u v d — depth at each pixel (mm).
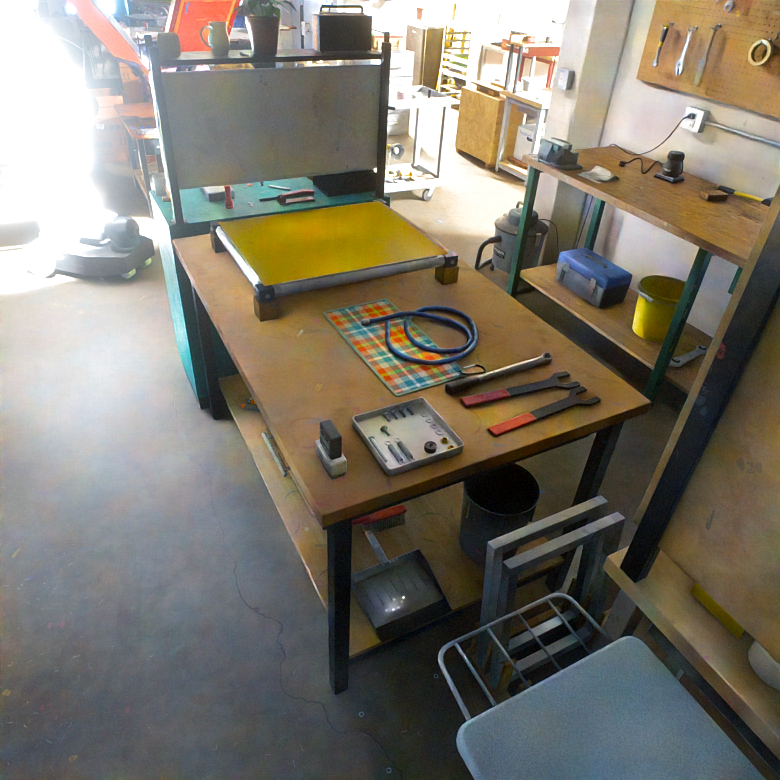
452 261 2054
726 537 912
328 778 1622
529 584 2152
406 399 1571
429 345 1775
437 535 2056
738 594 916
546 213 4036
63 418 2736
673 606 1066
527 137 5875
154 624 1956
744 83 2800
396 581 1897
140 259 3842
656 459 2715
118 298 3625
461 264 2237
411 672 1872
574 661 1926
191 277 2070
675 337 2755
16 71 4741
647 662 1001
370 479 1335
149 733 1689
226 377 2712
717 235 2499
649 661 1002
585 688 961
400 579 1903
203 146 2216
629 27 3299
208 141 2214
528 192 3393
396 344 1770
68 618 1955
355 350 1735
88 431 2675
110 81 8537
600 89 3505
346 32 2267
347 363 1688
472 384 1614
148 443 2634
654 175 3096
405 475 1350
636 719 924
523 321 1924
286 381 1607
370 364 1682
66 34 3131
